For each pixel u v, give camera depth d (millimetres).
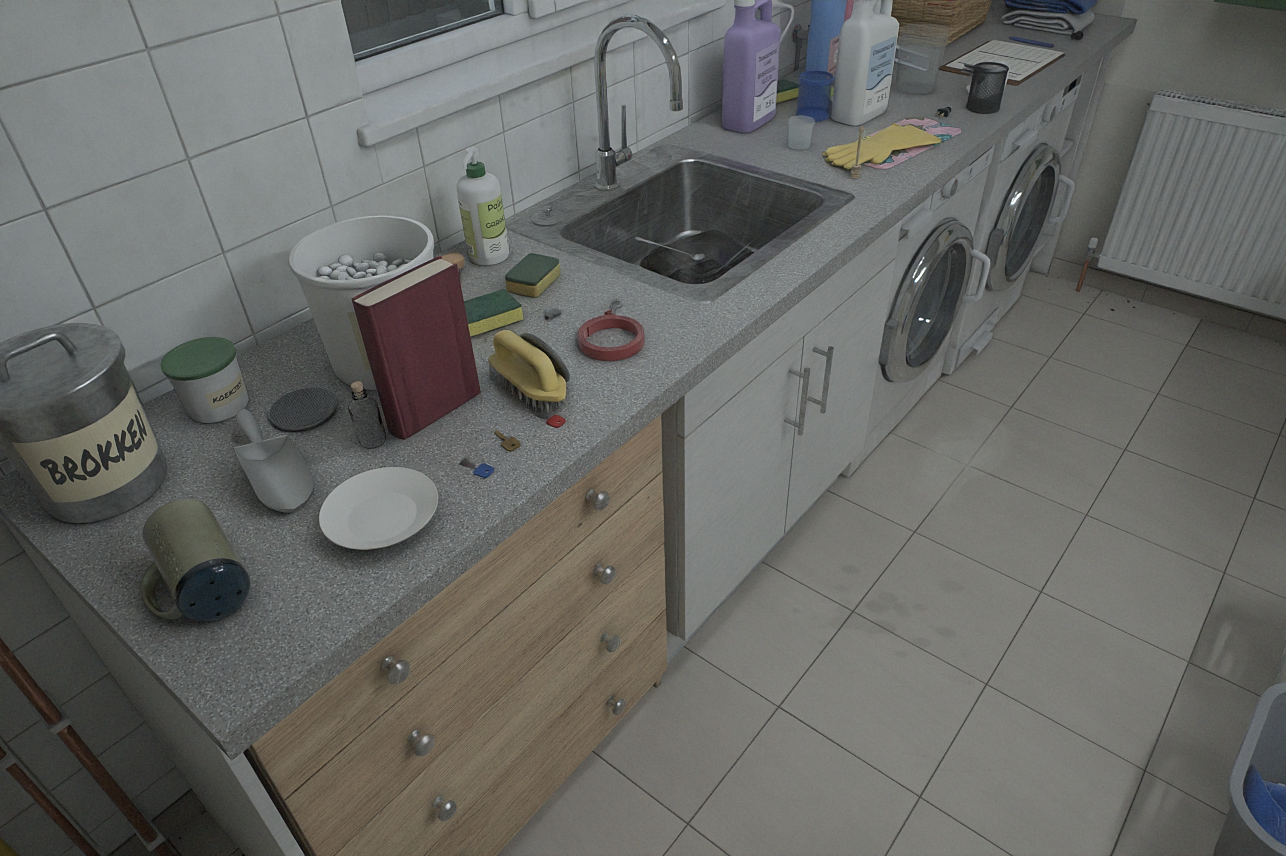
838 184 1874
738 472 1767
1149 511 2352
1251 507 2352
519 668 1434
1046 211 2824
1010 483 2455
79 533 1136
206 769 1214
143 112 1210
